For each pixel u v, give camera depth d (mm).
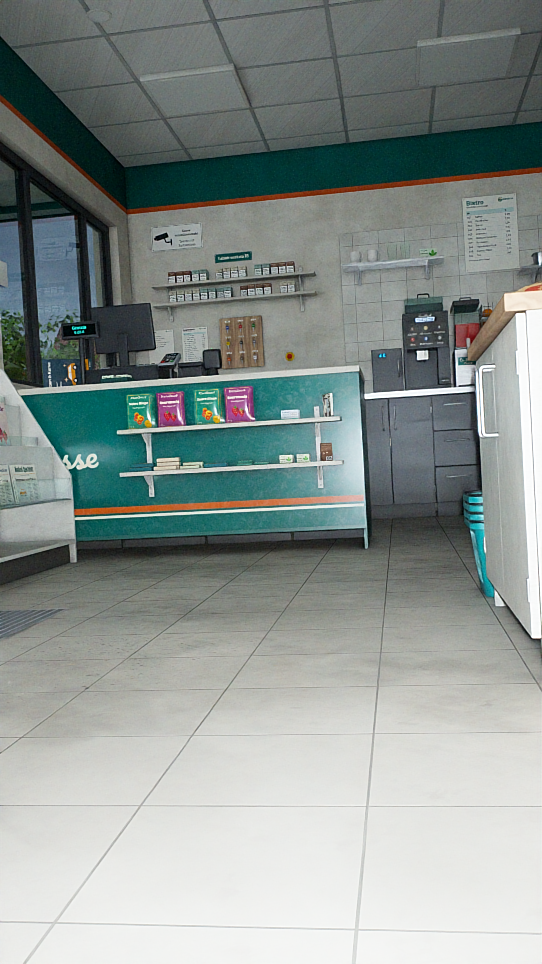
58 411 4577
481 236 6789
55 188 5841
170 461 4426
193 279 7011
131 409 4397
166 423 4414
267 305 7061
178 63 5404
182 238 7141
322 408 4376
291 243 7016
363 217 6927
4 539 4562
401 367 6449
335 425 4369
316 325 7009
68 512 4506
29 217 5389
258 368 7088
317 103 6131
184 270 7150
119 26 4916
